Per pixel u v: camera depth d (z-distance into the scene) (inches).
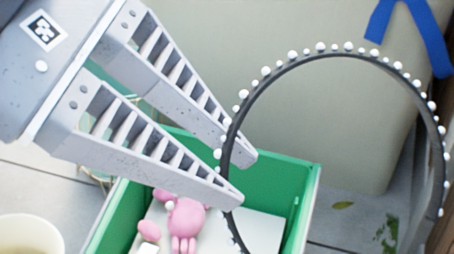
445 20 66.76
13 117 12.74
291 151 78.45
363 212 78.81
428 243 66.56
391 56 68.67
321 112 73.72
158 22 16.42
